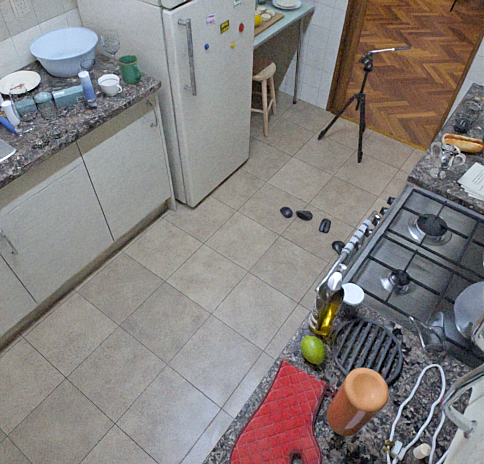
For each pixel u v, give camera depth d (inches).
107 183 76.84
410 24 166.52
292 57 123.94
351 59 114.60
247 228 97.95
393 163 113.11
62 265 77.83
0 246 64.14
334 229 98.11
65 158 66.21
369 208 102.52
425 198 57.92
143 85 72.13
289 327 81.96
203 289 87.16
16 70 74.94
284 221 99.50
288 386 38.72
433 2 181.53
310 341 40.14
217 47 77.77
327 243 95.41
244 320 82.76
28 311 76.36
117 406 72.21
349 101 107.25
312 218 100.22
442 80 140.12
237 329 81.52
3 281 68.00
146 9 66.87
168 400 72.96
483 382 17.58
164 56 71.46
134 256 92.36
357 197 104.87
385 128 122.83
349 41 111.65
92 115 66.48
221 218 99.85
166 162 88.48
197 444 68.59
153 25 68.25
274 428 36.42
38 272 73.63
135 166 80.91
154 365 76.85
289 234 96.96
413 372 40.82
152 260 91.73
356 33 109.06
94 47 72.50
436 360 41.61
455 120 67.01
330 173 110.39
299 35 113.25
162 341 79.80
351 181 108.52
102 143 71.07
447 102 131.87
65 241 75.35
